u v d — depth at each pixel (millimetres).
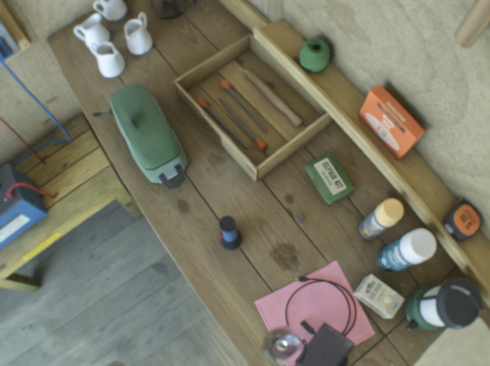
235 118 966
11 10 916
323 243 859
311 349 716
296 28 886
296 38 881
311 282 819
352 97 819
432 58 576
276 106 964
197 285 821
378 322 792
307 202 895
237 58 1039
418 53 598
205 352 1574
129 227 1778
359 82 807
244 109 976
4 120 1238
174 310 1640
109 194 1396
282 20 903
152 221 873
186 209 885
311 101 967
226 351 1577
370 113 749
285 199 897
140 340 1585
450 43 521
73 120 1501
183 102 985
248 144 939
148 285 1679
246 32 1088
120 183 1398
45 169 1417
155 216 878
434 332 780
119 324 1608
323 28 793
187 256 845
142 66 1040
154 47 1067
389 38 638
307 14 809
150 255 1731
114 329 1598
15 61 1077
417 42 583
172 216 879
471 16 404
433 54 568
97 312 1624
